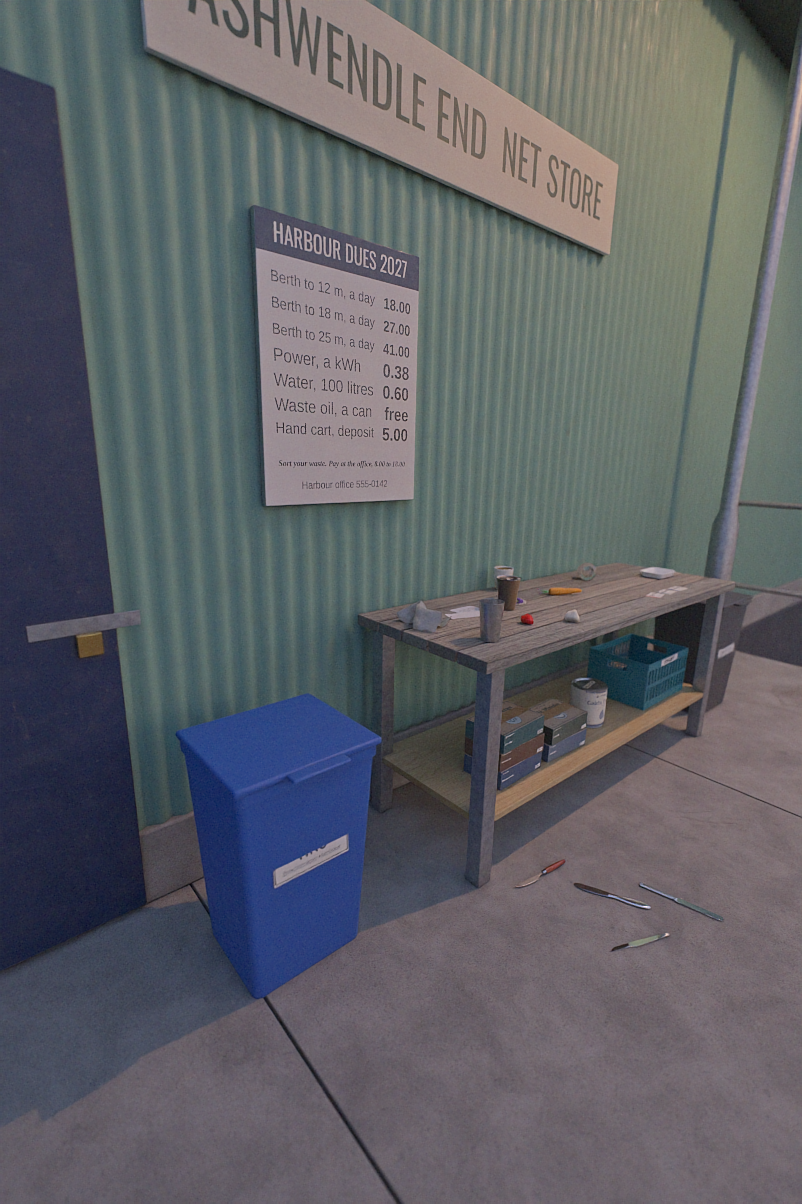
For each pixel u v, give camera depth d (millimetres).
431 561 2261
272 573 1814
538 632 1860
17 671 1369
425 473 2132
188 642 1677
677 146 2778
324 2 1520
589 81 2270
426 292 1973
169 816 1752
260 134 1519
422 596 2253
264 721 1549
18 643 1358
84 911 1596
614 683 2677
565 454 2682
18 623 1350
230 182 1494
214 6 1358
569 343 2549
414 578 2225
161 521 1545
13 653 1356
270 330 1605
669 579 2732
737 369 3725
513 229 2181
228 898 1443
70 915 1573
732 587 2695
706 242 3144
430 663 2374
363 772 1480
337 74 1583
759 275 2967
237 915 1411
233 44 1400
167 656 1640
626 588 2538
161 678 1650
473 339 2150
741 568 4513
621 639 2935
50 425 1310
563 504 2750
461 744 2250
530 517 2610
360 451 1887
